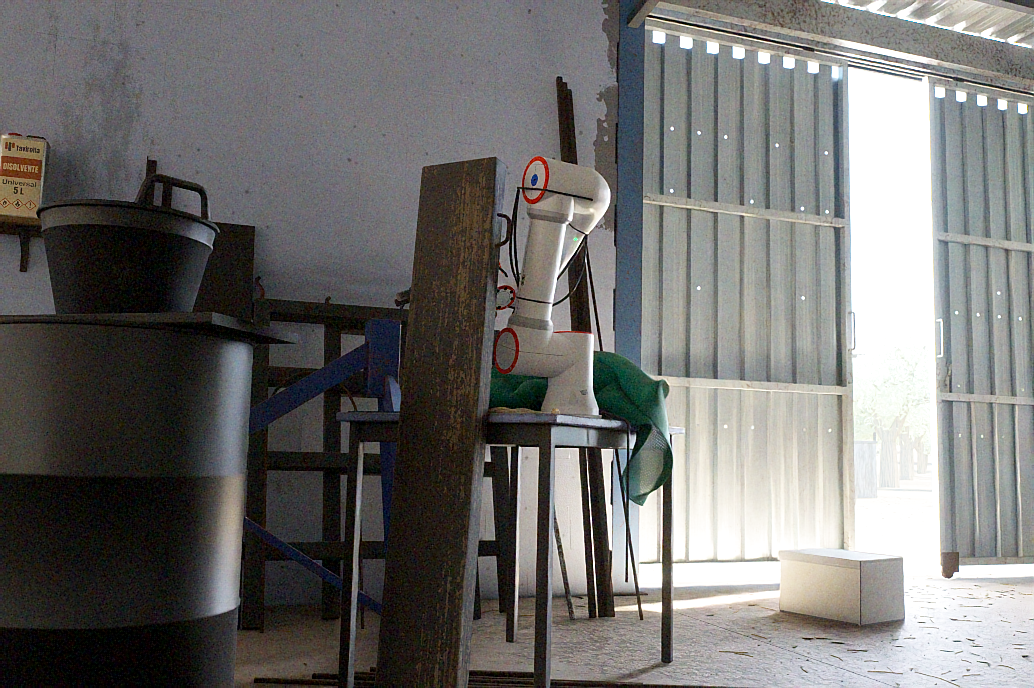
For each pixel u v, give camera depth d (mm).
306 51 3942
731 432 4727
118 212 1868
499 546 3702
